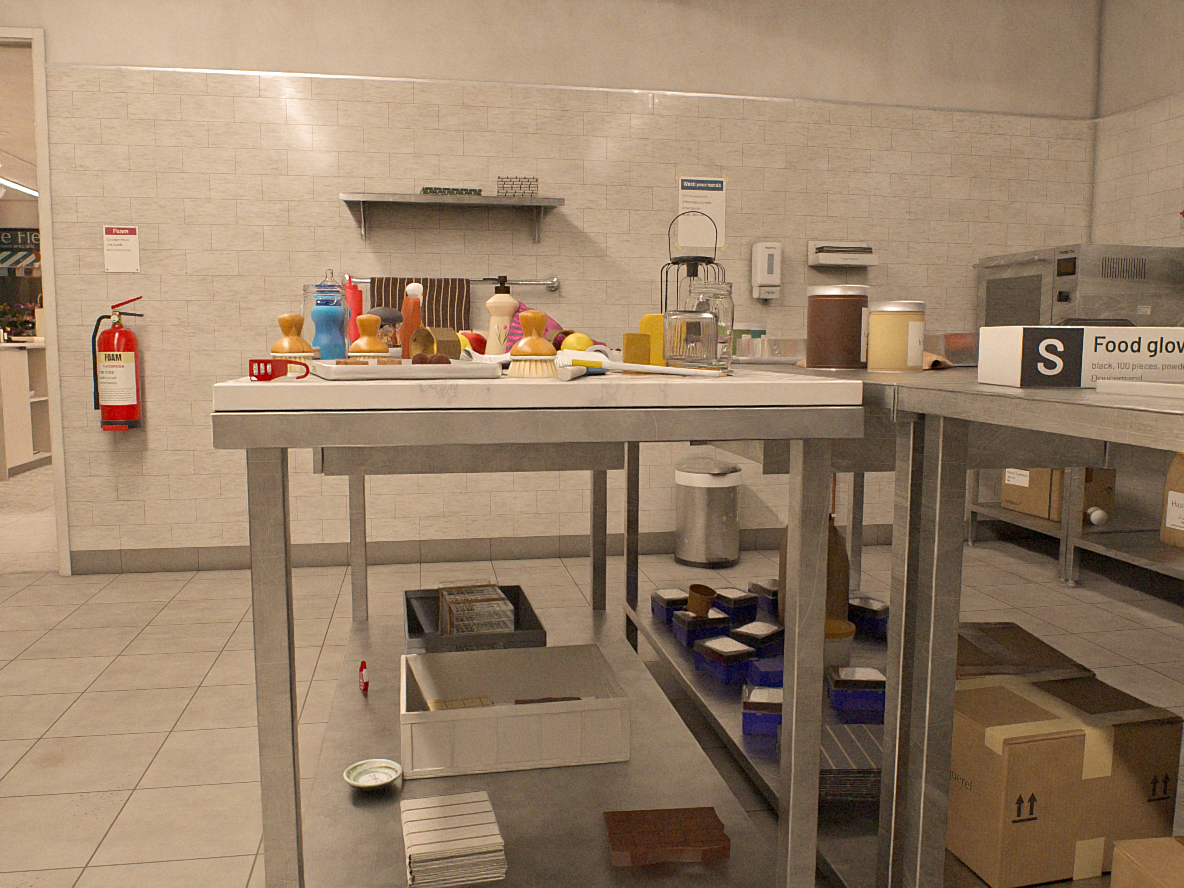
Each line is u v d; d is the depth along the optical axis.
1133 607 3.306
